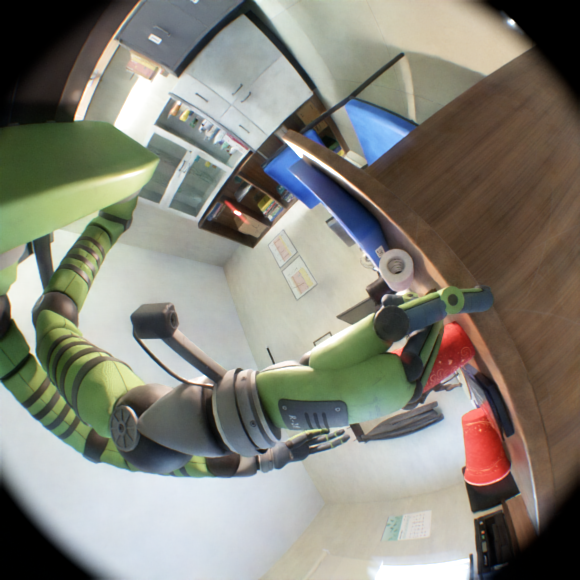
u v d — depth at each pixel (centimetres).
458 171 12.7
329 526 96.2
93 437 19.7
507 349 8.3
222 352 206.2
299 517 110.5
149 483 67.2
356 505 115.5
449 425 94.9
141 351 133.5
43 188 8.1
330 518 108.5
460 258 13.0
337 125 144.9
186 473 22.0
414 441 109.0
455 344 14.1
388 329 9.1
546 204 6.3
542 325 7.0
